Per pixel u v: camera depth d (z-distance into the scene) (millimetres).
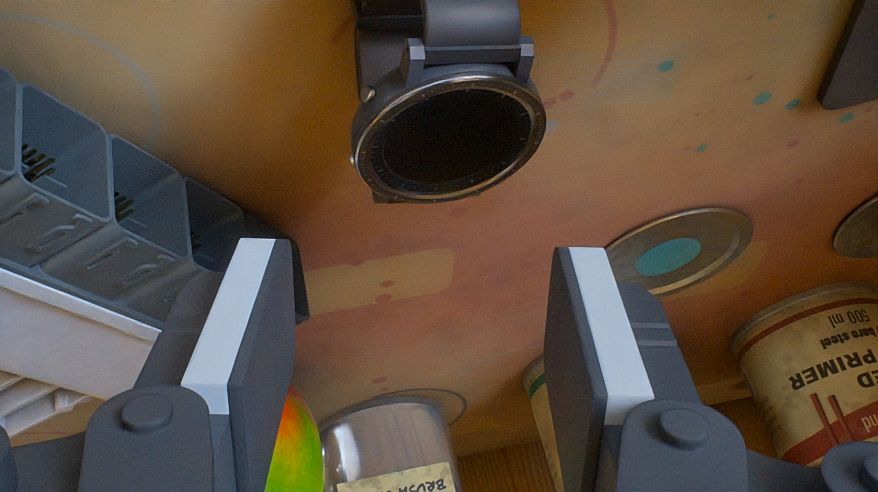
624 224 399
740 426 669
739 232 423
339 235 356
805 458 488
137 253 264
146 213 293
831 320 499
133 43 251
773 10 299
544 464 651
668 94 326
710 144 360
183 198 287
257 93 279
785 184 401
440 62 198
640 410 95
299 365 448
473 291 422
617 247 409
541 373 502
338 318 415
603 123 332
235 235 313
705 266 451
